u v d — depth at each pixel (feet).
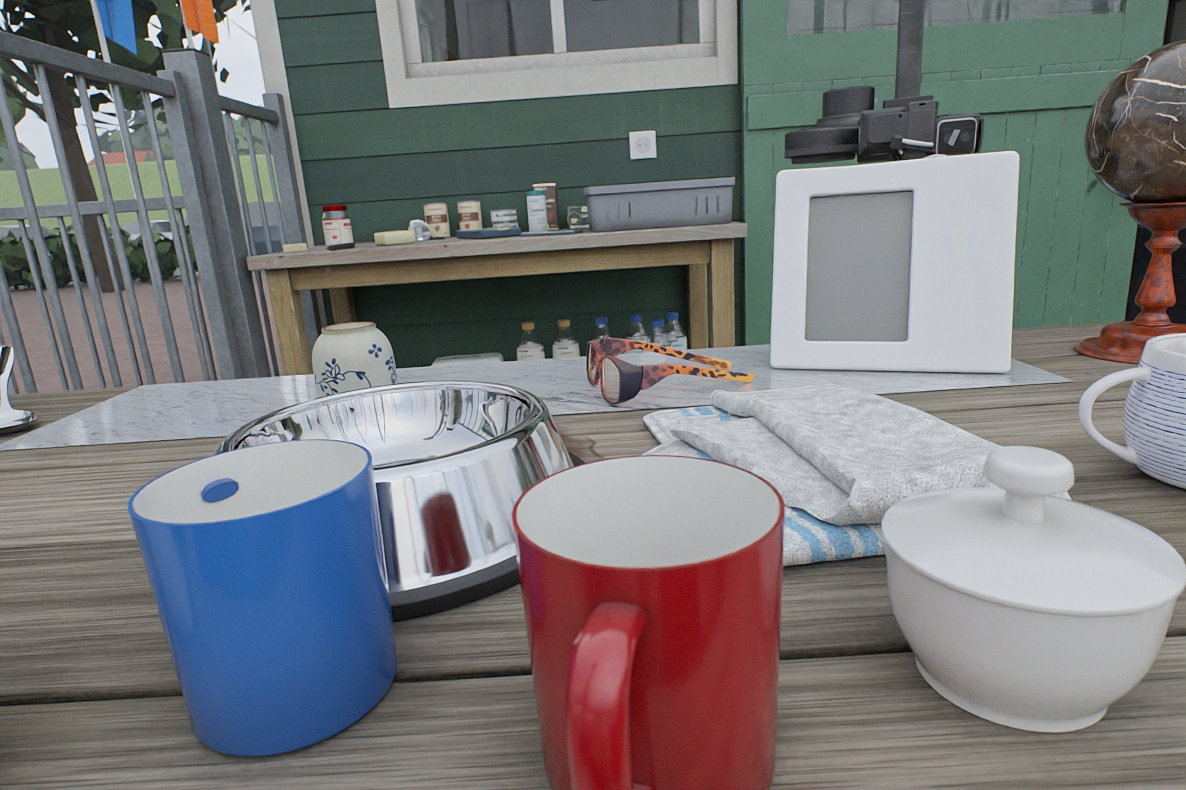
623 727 0.507
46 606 1.185
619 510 0.842
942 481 1.131
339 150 7.575
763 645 0.644
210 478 0.935
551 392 2.300
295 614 0.777
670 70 7.375
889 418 1.488
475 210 7.441
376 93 7.428
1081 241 7.678
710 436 1.510
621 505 0.841
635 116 7.501
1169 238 2.183
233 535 0.730
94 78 4.697
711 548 0.825
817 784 0.729
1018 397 1.937
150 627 1.101
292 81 7.399
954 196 2.178
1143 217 2.177
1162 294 2.217
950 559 0.769
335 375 2.064
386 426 1.664
